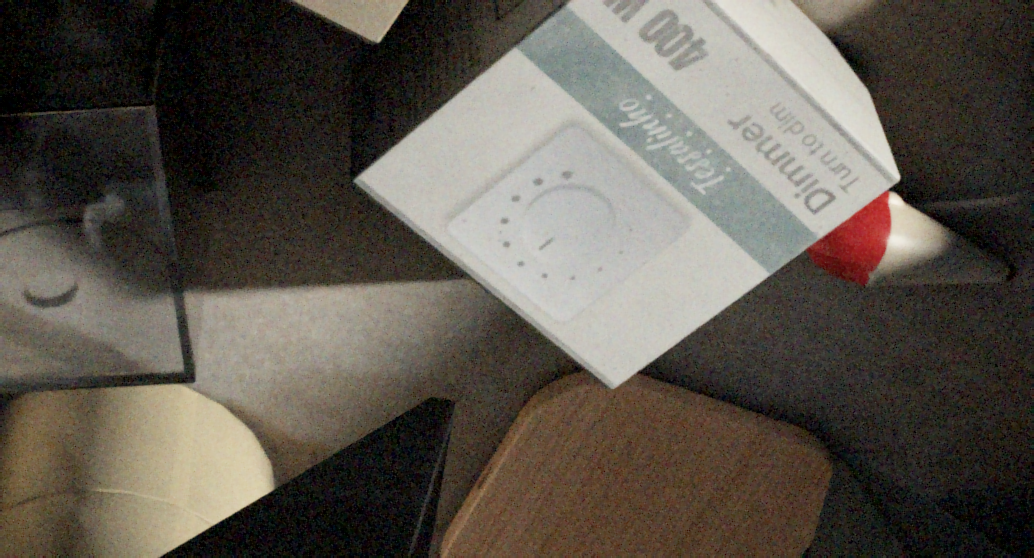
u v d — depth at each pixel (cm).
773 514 60.5
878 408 59.4
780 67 46.4
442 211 48.4
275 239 54.7
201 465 55.5
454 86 46.7
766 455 59.1
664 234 49.1
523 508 59.8
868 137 48.5
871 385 58.9
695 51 46.1
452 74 47.1
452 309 56.4
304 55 51.4
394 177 47.7
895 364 58.5
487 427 59.1
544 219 48.7
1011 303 57.4
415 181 47.8
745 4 47.2
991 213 55.5
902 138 53.8
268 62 51.4
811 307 57.1
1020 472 61.3
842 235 52.5
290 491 10.8
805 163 48.1
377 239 54.9
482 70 46.2
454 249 49.0
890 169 48.4
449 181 47.9
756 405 59.1
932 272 54.1
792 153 47.9
